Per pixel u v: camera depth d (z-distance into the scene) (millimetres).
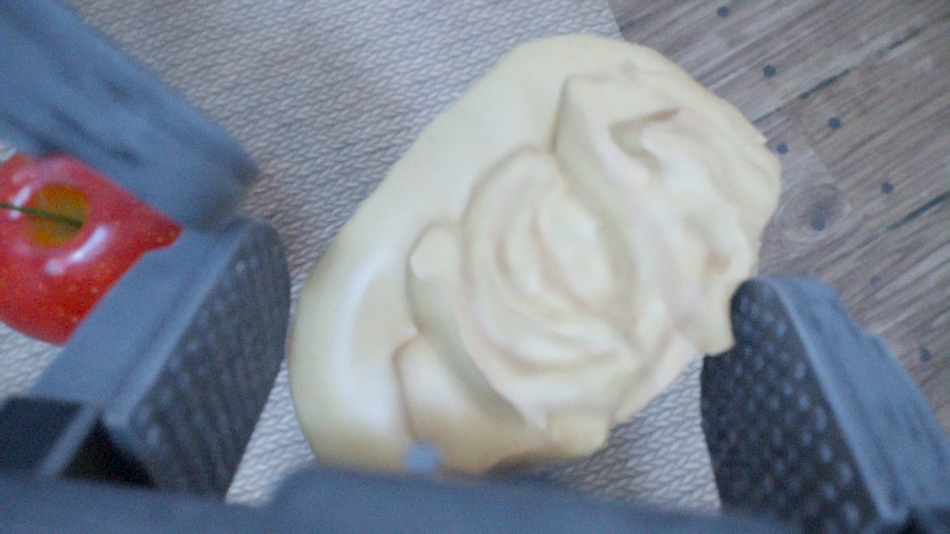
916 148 238
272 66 246
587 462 216
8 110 51
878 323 226
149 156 59
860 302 228
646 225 106
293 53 247
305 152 239
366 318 119
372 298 119
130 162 58
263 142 240
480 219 118
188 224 66
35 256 166
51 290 166
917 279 229
